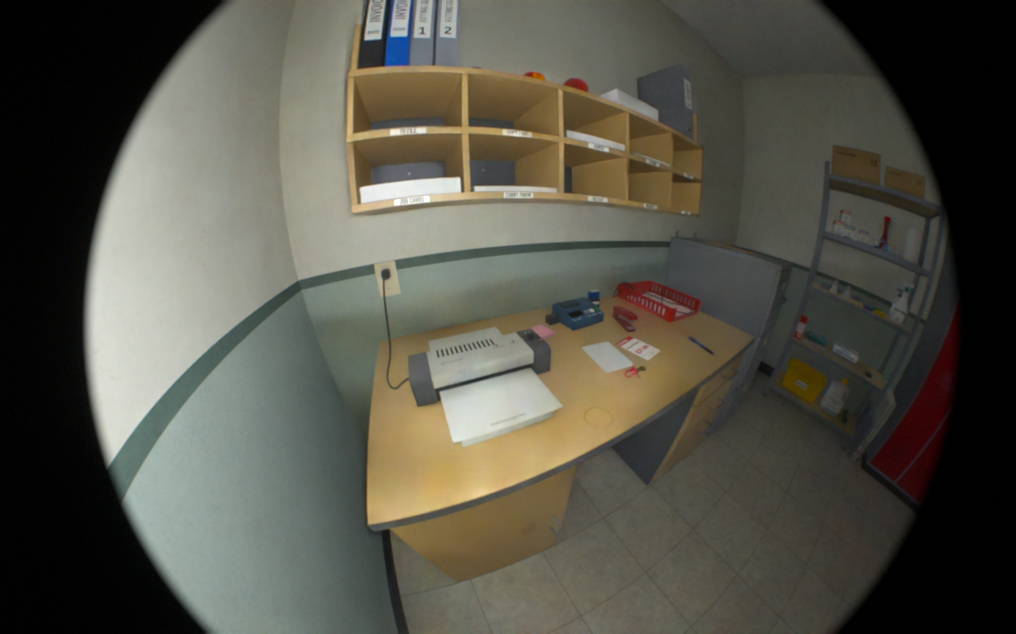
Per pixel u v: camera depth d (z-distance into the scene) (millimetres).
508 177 779
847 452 679
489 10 461
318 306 675
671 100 675
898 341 473
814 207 956
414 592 560
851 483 503
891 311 497
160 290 116
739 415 1267
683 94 617
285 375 465
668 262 1300
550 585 621
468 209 780
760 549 521
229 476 188
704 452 1082
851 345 851
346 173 565
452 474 380
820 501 548
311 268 623
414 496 333
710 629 325
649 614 458
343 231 632
